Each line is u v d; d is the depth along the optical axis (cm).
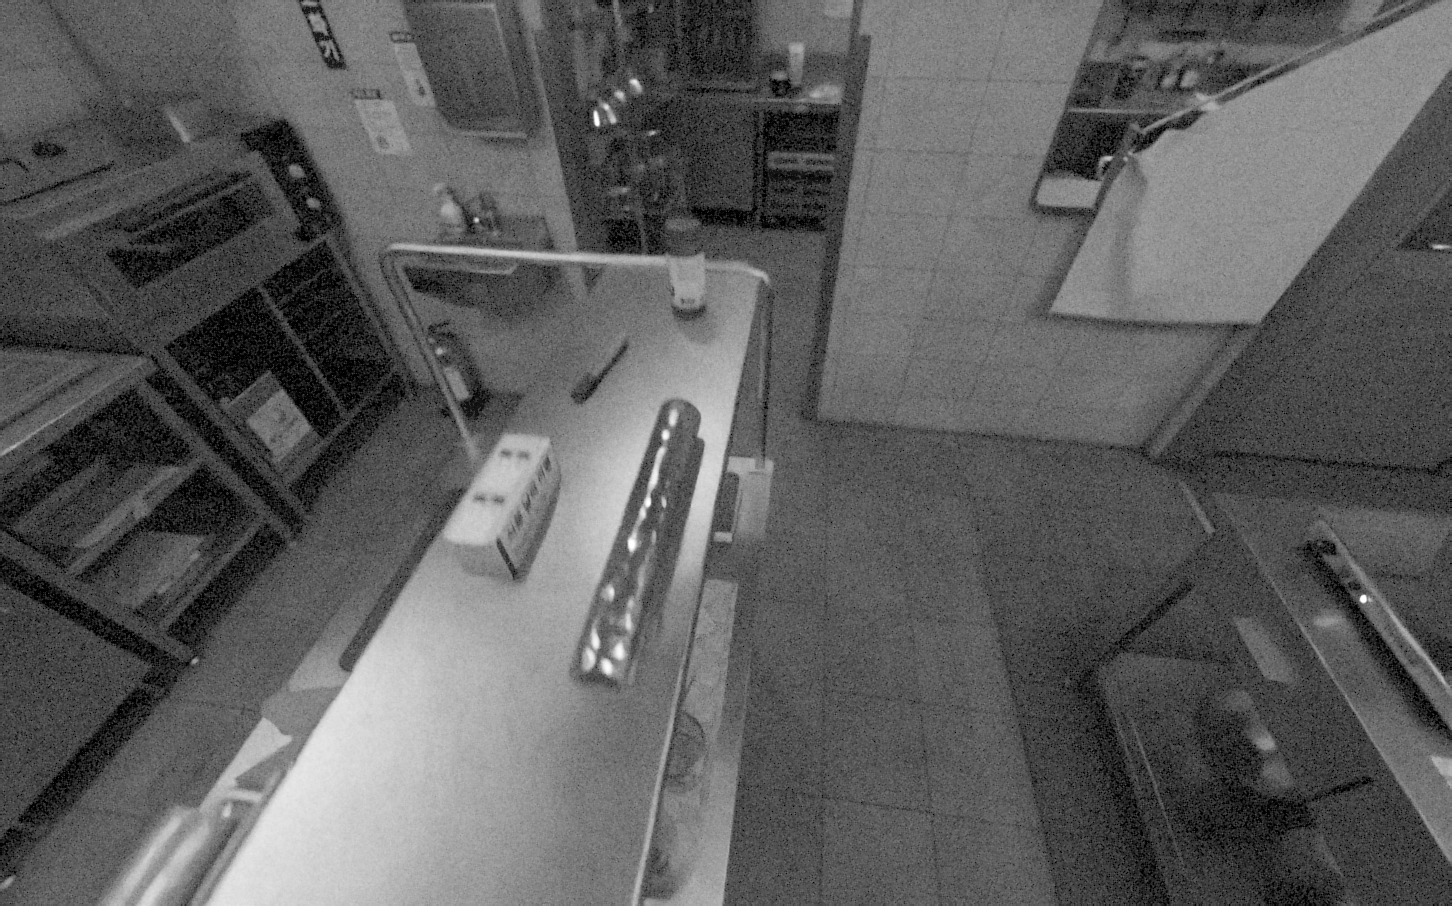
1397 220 165.5
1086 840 146.8
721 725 84.4
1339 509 105.7
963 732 165.9
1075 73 158.1
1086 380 229.8
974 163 177.9
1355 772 85.9
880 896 138.6
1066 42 153.5
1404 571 95.9
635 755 38.7
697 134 376.2
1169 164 164.2
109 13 180.1
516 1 163.4
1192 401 224.6
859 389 248.7
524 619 46.1
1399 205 162.7
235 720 168.6
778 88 357.2
